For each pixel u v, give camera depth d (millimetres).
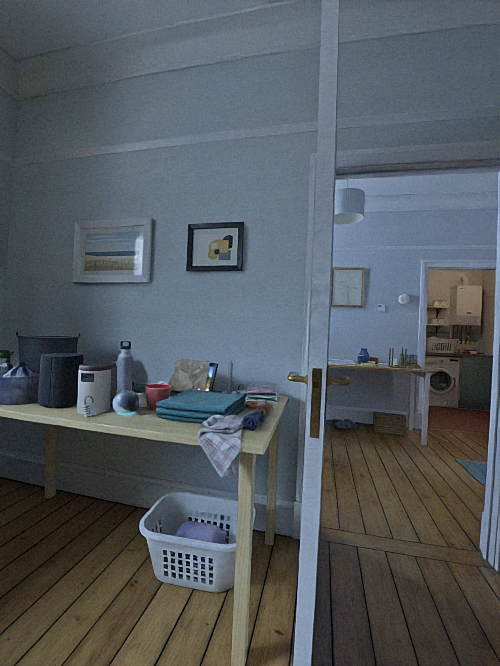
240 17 1619
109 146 1907
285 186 1675
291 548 1540
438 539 1640
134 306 1878
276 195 1686
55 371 1179
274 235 1686
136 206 1884
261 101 1711
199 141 1786
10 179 2105
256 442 928
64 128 2018
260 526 1663
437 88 1505
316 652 1017
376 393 3826
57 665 929
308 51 1654
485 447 3114
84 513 1744
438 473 2473
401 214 3781
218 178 1764
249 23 1644
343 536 1649
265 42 1683
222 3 1562
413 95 1531
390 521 1798
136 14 1632
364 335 3867
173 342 1816
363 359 3557
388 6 1500
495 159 1444
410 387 3642
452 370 4886
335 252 3958
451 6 1454
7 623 1053
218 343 1752
